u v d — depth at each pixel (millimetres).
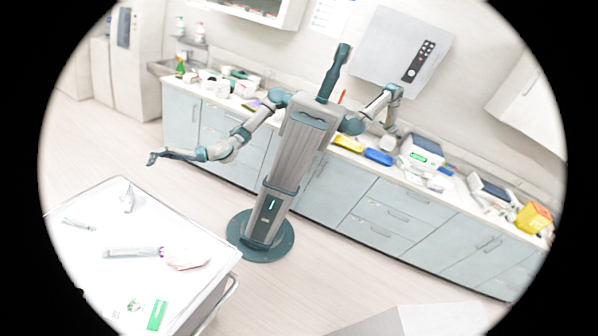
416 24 1206
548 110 1122
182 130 1878
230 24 1810
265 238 1526
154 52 2081
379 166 1505
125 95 2305
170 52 2153
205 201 1898
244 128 1077
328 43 1666
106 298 476
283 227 1762
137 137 2263
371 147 1714
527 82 1103
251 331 1222
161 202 734
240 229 1722
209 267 645
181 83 1638
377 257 1962
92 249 560
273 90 1092
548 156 1521
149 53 2036
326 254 1836
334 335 1091
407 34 1254
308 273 1651
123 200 644
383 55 1367
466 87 1512
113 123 2316
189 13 1855
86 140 1987
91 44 2061
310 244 1870
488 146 1677
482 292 1795
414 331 702
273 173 1163
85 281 483
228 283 1418
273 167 1141
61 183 1535
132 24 1767
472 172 1820
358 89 1790
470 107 1575
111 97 2411
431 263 1791
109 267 543
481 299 1858
